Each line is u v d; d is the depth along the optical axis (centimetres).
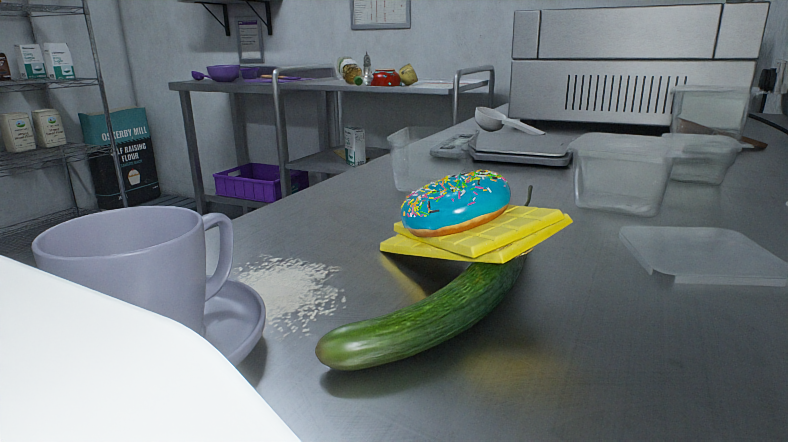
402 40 243.5
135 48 321.8
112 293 24.5
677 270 40.7
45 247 26.8
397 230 45.7
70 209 307.4
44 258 24.1
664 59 95.5
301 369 28.9
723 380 27.5
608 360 29.3
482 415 25.1
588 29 99.0
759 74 169.8
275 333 32.5
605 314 34.3
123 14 317.2
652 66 96.3
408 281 39.3
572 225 50.8
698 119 95.7
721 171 70.8
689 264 41.7
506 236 33.4
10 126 257.3
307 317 34.3
